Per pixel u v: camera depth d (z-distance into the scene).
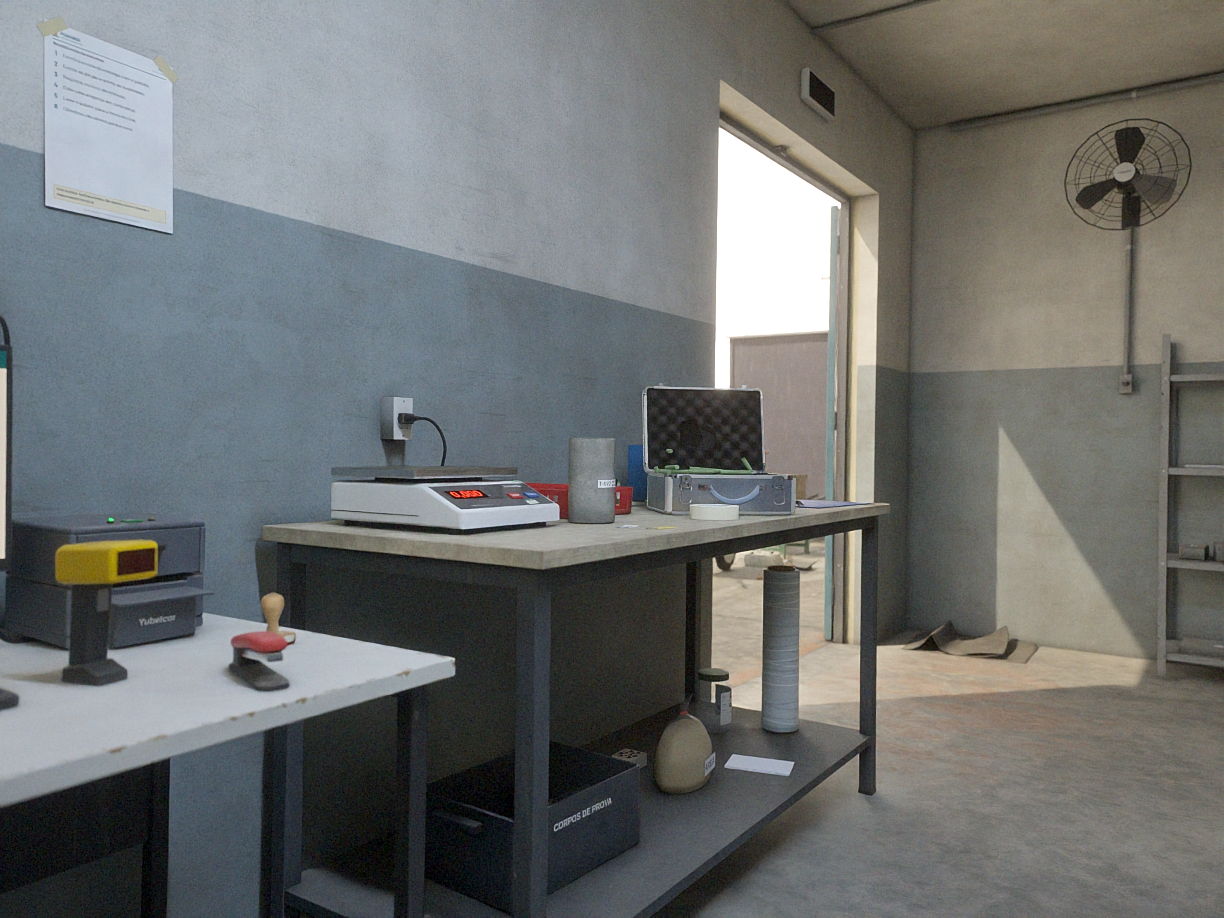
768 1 3.749
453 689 2.305
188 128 1.713
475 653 2.370
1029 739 3.395
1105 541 4.860
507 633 2.472
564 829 1.818
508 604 2.474
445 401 2.266
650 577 3.070
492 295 2.402
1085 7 3.927
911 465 5.413
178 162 1.697
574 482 1.939
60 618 1.296
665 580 3.151
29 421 1.498
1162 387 4.357
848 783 2.911
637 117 2.962
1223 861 2.424
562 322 2.651
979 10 3.949
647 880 1.854
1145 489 4.761
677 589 3.220
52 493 1.528
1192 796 2.873
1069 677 4.343
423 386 2.204
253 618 1.836
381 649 1.314
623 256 2.907
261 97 1.837
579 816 1.854
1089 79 4.670
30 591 1.343
